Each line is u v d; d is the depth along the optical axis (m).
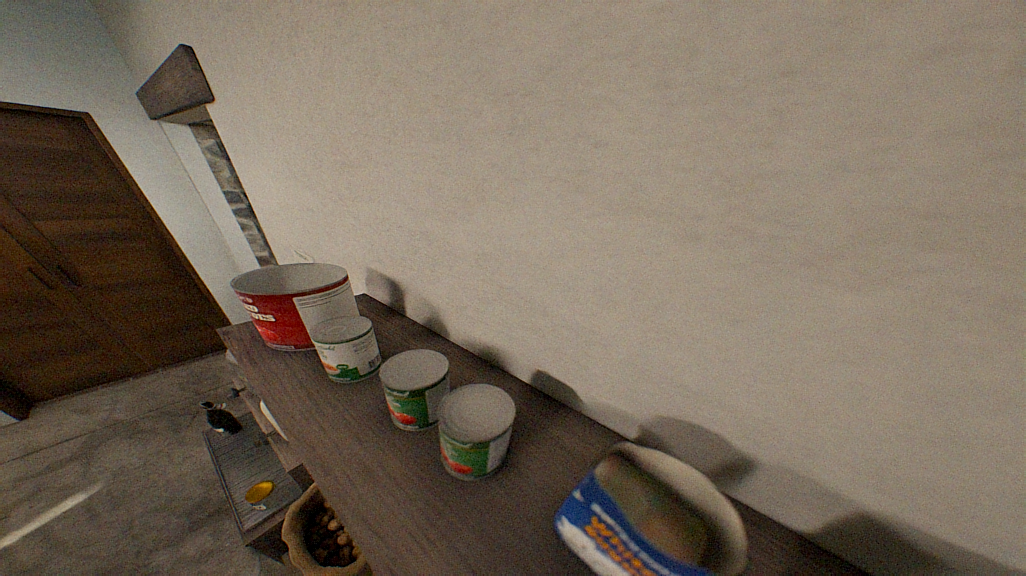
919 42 0.131
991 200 0.137
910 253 0.159
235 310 2.141
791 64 0.156
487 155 0.305
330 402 0.374
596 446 0.342
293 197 0.726
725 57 0.170
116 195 1.588
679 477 0.206
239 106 0.682
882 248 0.164
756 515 0.283
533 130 0.262
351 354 0.380
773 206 0.185
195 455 1.517
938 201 0.146
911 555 0.223
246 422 1.263
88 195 1.526
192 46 0.700
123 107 1.391
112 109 1.372
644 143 0.213
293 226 0.832
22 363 1.630
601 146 0.232
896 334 0.176
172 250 1.837
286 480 1.066
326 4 0.354
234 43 0.555
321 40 0.390
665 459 0.207
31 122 1.318
